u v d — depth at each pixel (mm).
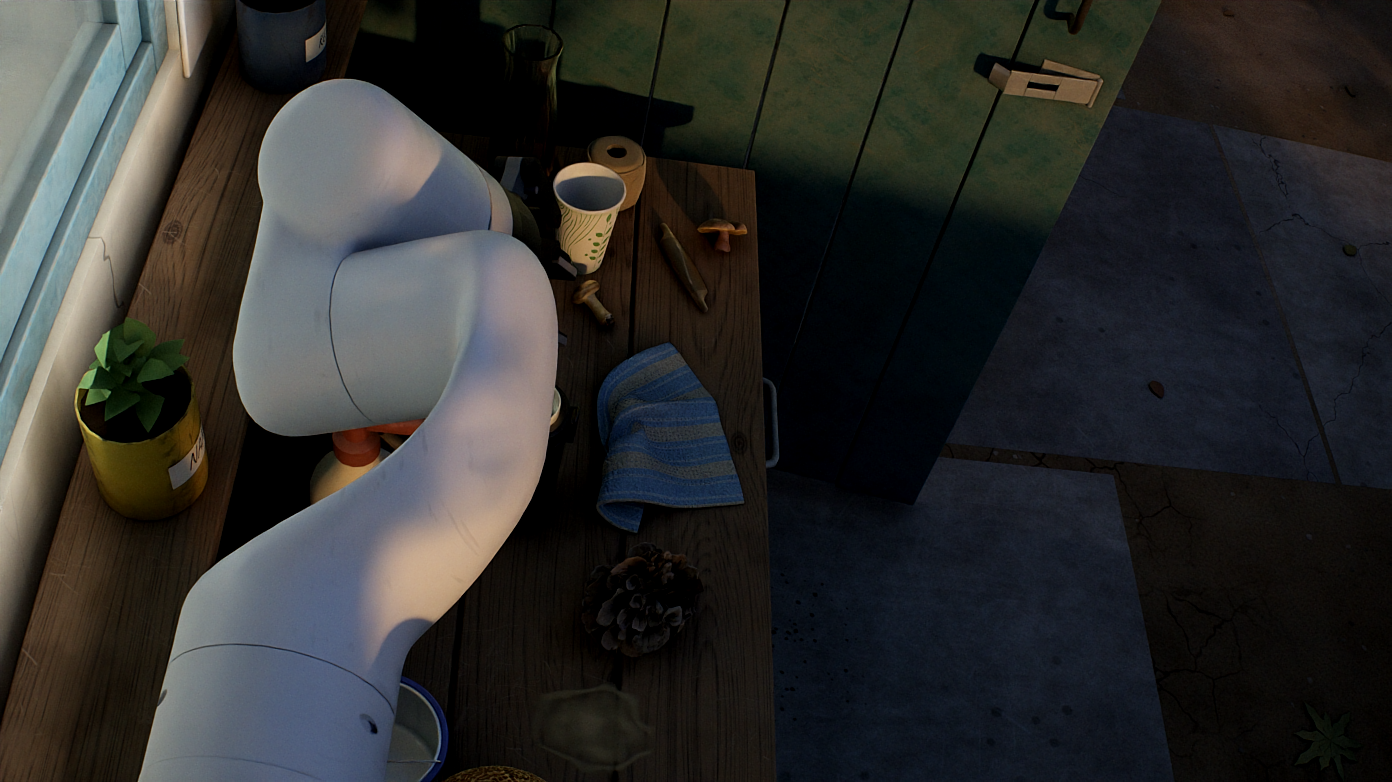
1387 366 2906
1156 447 2616
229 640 438
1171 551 2459
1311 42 3759
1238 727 2240
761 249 1995
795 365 2172
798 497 2388
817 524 2359
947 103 1743
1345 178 3341
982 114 1746
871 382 2171
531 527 1302
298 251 561
